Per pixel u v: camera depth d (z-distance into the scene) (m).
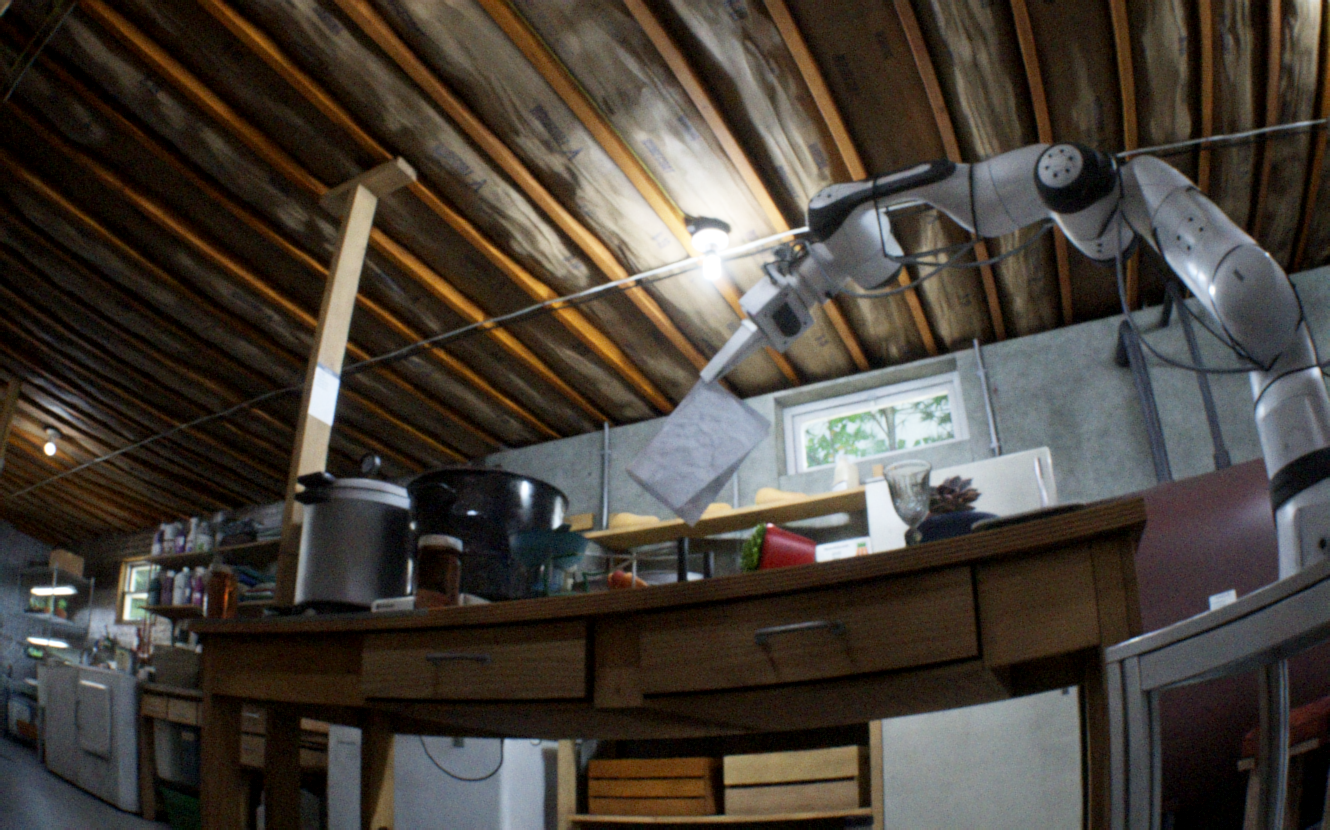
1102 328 3.059
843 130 2.292
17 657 5.863
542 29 2.013
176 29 1.817
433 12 1.875
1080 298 3.105
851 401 3.609
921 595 0.959
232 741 1.488
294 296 3.109
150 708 3.753
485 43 1.996
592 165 2.444
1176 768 1.757
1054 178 0.957
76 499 5.341
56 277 2.745
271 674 1.416
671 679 1.060
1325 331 2.502
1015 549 0.915
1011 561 0.938
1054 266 2.900
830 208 1.240
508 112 2.214
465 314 3.156
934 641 0.928
